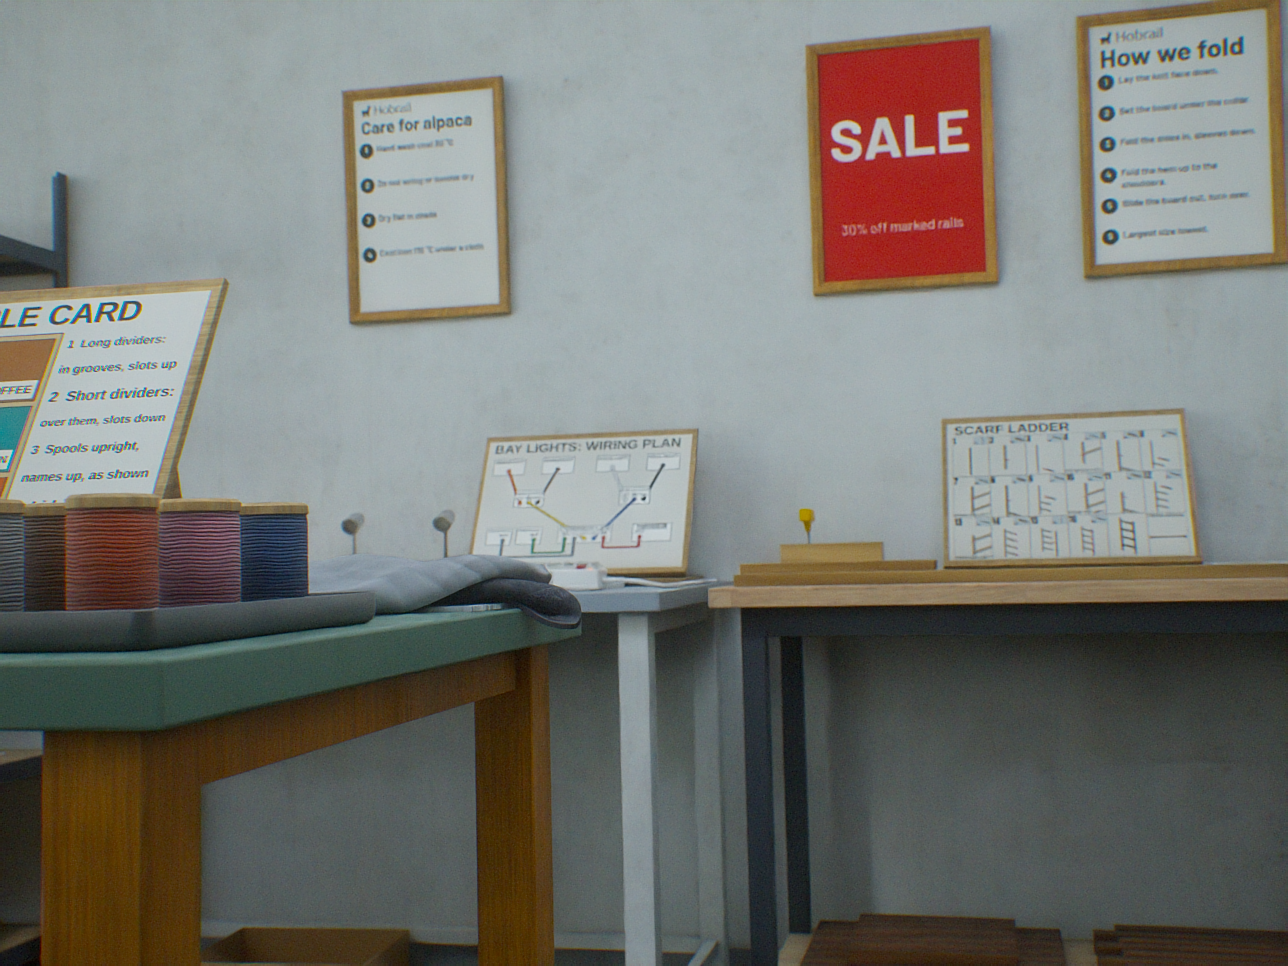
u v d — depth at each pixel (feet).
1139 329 9.415
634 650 7.747
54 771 2.291
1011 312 9.596
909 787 9.616
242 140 10.880
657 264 10.139
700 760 9.601
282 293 10.759
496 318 10.384
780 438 9.899
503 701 4.156
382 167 10.556
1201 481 9.295
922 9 9.807
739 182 10.034
